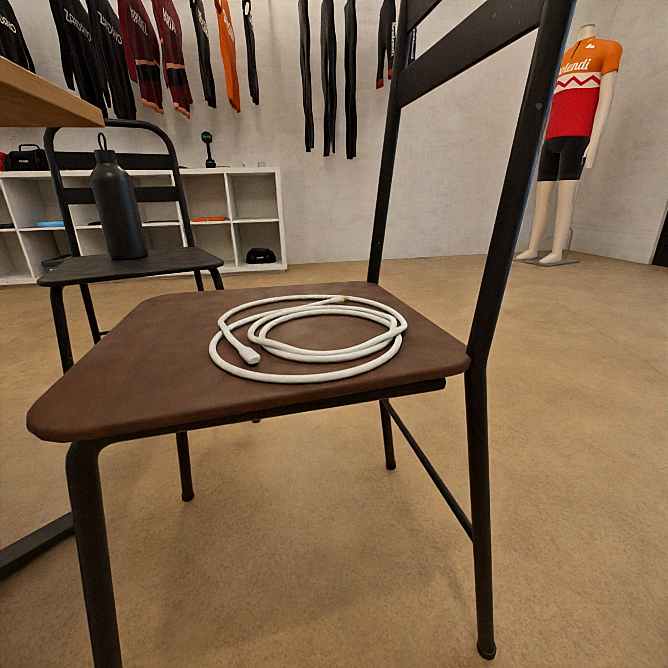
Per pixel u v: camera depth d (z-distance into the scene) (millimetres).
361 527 662
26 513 712
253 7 2539
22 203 2530
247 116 2774
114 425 241
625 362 1256
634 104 2818
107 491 760
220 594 557
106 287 2566
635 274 2511
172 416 251
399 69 493
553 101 2680
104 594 296
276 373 301
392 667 465
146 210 2894
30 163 2410
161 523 682
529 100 255
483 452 355
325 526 666
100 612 297
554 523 659
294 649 486
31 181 2641
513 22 281
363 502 715
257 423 975
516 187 271
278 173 2594
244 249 3125
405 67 494
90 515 274
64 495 753
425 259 3296
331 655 479
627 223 2953
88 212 2713
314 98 2800
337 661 473
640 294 2043
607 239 3145
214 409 258
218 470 810
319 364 315
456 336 1523
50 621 527
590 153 2514
